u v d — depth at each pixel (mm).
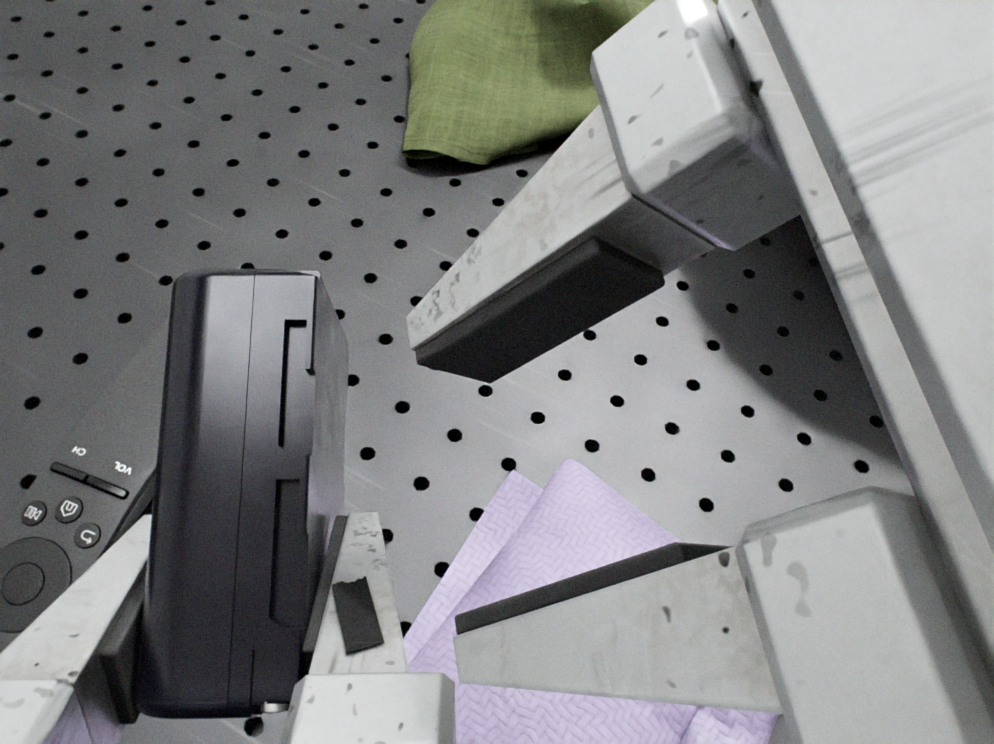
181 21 464
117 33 452
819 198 60
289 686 92
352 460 312
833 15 50
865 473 326
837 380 352
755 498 316
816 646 50
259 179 395
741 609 57
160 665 92
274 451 98
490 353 90
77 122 408
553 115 412
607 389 340
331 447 118
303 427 101
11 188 379
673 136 66
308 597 98
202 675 92
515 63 442
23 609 258
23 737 79
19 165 388
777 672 52
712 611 58
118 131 407
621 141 70
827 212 60
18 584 261
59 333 335
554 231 77
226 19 467
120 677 95
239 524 96
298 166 402
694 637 59
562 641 67
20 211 372
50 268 354
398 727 80
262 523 96
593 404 335
